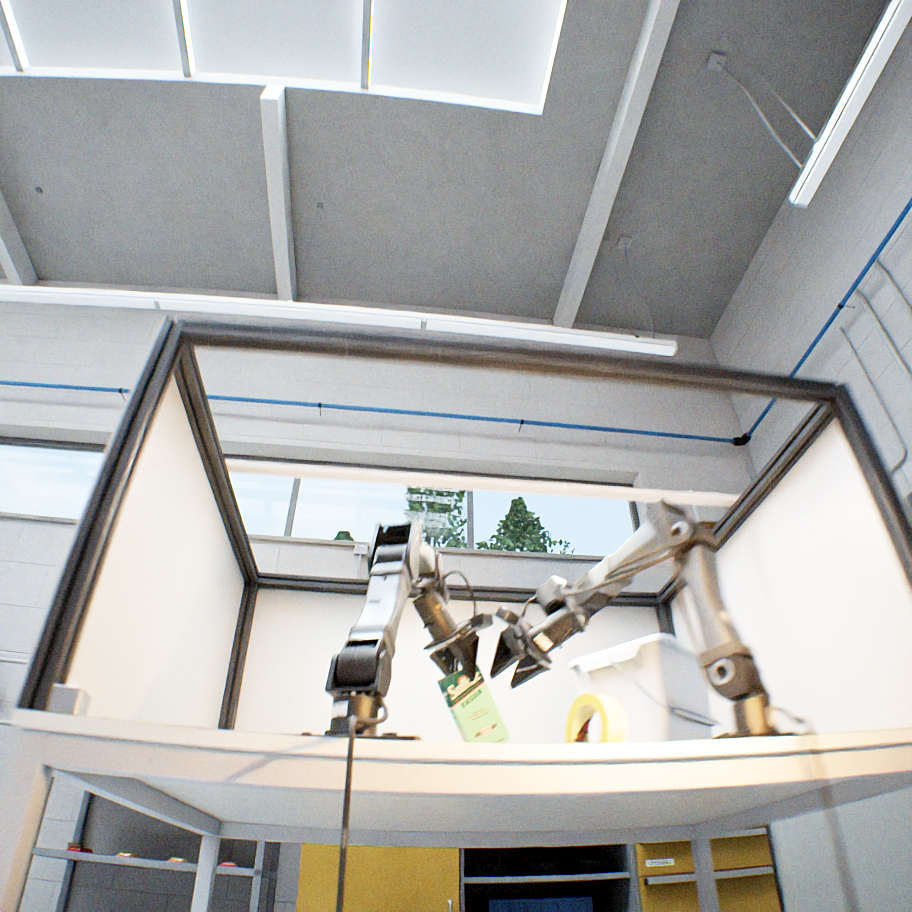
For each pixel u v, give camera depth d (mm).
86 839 2406
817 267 3629
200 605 1486
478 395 4302
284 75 3492
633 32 3187
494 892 2524
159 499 1180
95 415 3766
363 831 1557
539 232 4271
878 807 2085
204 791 1052
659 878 2051
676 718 1330
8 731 2607
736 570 1698
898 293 2879
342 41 3347
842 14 3031
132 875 2357
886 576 1127
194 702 1454
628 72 3362
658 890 2050
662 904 2022
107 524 872
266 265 4458
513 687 1321
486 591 2057
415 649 1937
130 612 1059
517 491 1616
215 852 1474
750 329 4406
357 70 3487
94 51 3290
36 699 714
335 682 850
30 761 671
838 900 1925
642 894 2037
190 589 1403
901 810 2064
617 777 760
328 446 3871
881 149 3049
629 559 1180
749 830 2182
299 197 4024
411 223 4208
